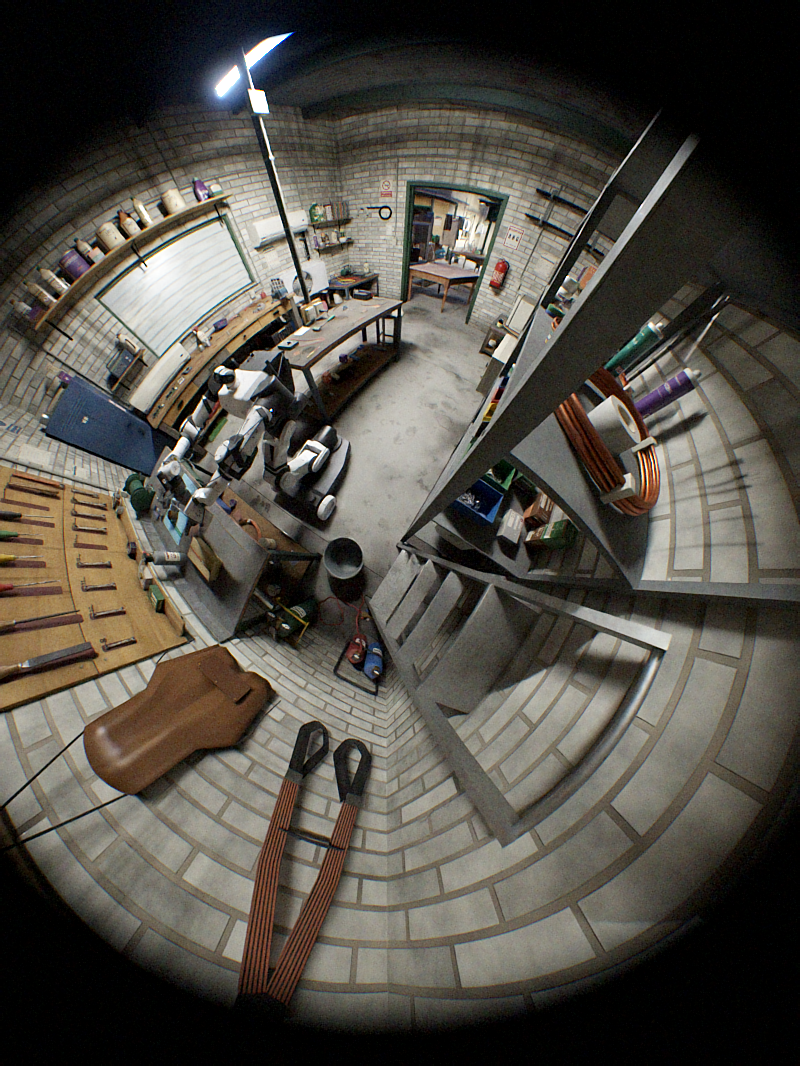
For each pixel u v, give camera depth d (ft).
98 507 1.315
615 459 0.707
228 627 2.553
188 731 0.648
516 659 1.517
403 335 6.717
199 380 3.719
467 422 6.084
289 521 5.679
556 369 0.273
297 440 5.986
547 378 0.314
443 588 2.474
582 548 1.423
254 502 5.749
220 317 3.342
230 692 1.390
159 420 3.149
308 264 3.355
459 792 0.696
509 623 1.638
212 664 1.546
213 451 6.011
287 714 1.875
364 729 2.317
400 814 0.746
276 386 1.767
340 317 3.493
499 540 2.176
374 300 3.652
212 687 1.344
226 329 3.563
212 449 6.025
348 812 0.668
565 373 0.264
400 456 5.906
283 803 0.541
